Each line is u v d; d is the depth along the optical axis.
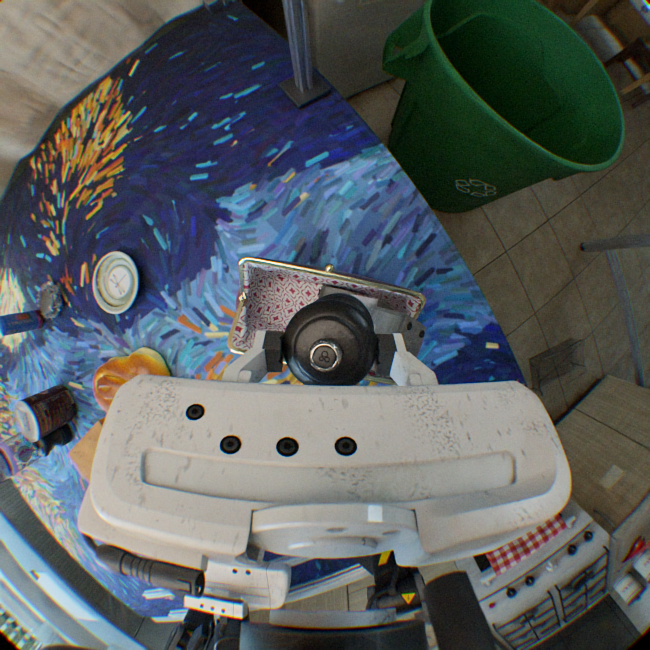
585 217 1.227
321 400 0.124
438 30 0.632
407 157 0.987
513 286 1.270
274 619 0.062
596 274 1.256
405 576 0.342
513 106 0.889
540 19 0.465
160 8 0.331
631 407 0.906
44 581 0.515
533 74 0.684
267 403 0.122
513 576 0.647
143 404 0.116
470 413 0.118
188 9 0.369
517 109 0.882
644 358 1.299
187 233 0.425
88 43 0.291
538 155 0.484
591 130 0.582
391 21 0.713
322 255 0.427
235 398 0.123
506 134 0.499
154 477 0.093
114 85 0.396
